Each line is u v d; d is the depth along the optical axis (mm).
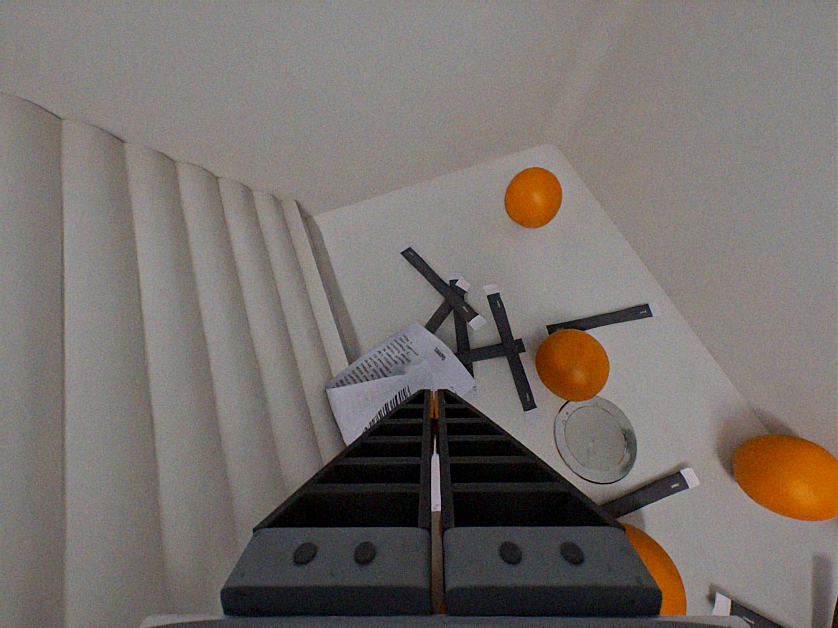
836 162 163
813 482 185
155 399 140
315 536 70
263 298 206
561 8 223
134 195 179
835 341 187
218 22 162
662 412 245
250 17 164
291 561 65
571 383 209
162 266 168
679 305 268
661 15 211
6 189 136
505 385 251
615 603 60
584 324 262
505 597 60
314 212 296
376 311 271
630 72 243
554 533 69
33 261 131
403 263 288
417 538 69
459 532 70
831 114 159
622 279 286
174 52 165
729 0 179
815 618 202
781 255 197
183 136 202
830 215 171
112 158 178
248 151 226
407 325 267
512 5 208
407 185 312
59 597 98
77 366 126
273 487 155
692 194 232
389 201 310
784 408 225
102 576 104
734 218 213
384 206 309
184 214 197
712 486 228
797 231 186
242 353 177
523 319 271
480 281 283
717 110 201
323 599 61
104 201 163
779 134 179
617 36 242
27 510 100
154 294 159
